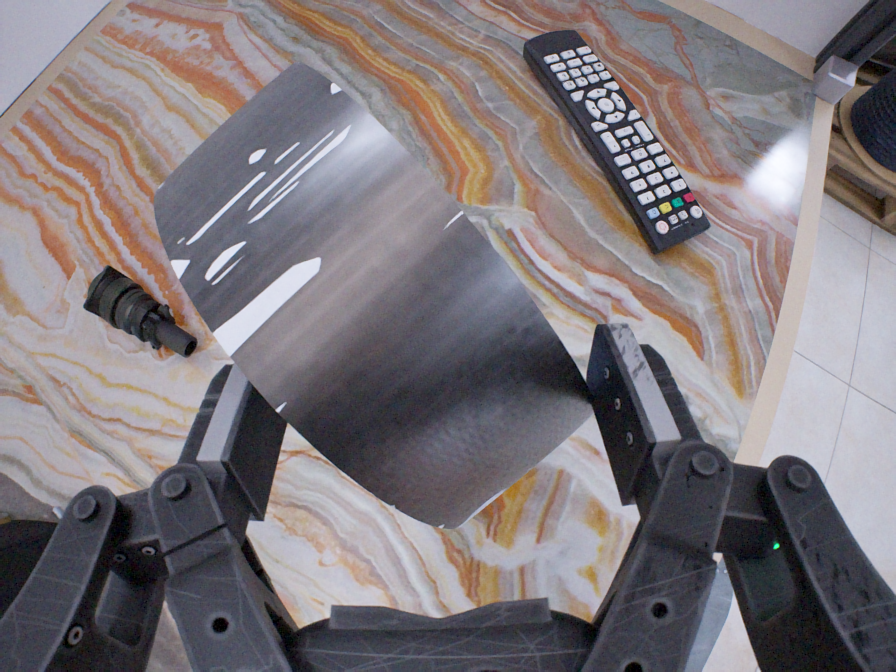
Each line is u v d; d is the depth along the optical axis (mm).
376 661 55
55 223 331
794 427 973
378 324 87
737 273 307
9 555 222
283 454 282
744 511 72
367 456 93
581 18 371
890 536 893
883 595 53
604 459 278
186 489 75
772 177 328
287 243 87
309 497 276
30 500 273
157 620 76
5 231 331
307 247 86
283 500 275
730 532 75
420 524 271
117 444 284
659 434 82
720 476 73
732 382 288
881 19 302
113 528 70
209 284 88
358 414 90
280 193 88
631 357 99
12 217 335
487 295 89
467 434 99
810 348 1021
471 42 362
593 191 324
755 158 333
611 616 53
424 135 338
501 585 261
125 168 341
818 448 957
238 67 363
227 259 88
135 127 352
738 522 72
